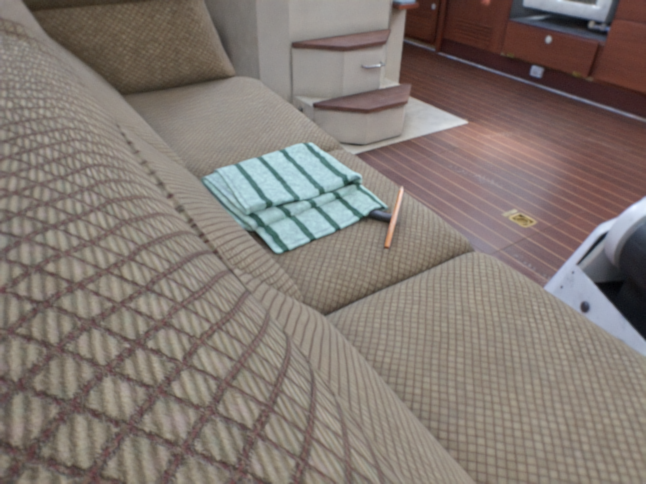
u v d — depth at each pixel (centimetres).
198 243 17.6
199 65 140.0
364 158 199.3
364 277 73.6
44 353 8.6
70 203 14.0
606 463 48.6
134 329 10.0
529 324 64.5
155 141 93.0
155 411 8.3
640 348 78.4
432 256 79.0
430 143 212.4
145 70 132.9
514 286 71.2
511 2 279.9
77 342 9.0
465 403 53.9
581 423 52.4
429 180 184.8
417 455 35.9
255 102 131.1
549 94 268.0
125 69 130.1
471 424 51.8
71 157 17.0
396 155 202.1
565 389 56.0
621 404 54.5
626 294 87.4
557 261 144.7
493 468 47.9
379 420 36.7
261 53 207.5
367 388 42.1
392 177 186.3
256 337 12.6
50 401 7.8
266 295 45.6
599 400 54.9
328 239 79.3
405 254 77.9
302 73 209.2
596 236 91.1
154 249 13.6
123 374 8.8
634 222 81.9
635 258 80.4
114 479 6.9
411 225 83.3
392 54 250.1
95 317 9.9
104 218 13.9
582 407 54.1
